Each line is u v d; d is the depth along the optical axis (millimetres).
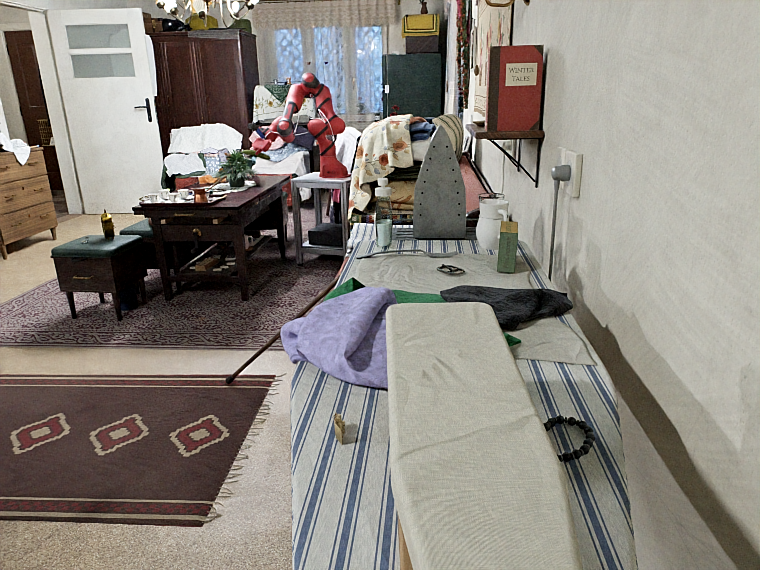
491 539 248
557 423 533
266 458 1909
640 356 782
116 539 1572
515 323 734
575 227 1133
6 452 1968
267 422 2120
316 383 617
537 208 1531
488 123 1464
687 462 639
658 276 722
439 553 241
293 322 708
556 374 624
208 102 6613
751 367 513
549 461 299
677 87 669
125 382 2437
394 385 382
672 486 678
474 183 2636
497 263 1029
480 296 816
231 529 1599
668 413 690
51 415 2193
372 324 693
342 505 433
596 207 991
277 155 5983
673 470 675
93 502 1713
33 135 7564
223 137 6132
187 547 1538
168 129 6751
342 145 4309
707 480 593
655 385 730
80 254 2981
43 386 2419
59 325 3072
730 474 548
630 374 820
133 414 2187
